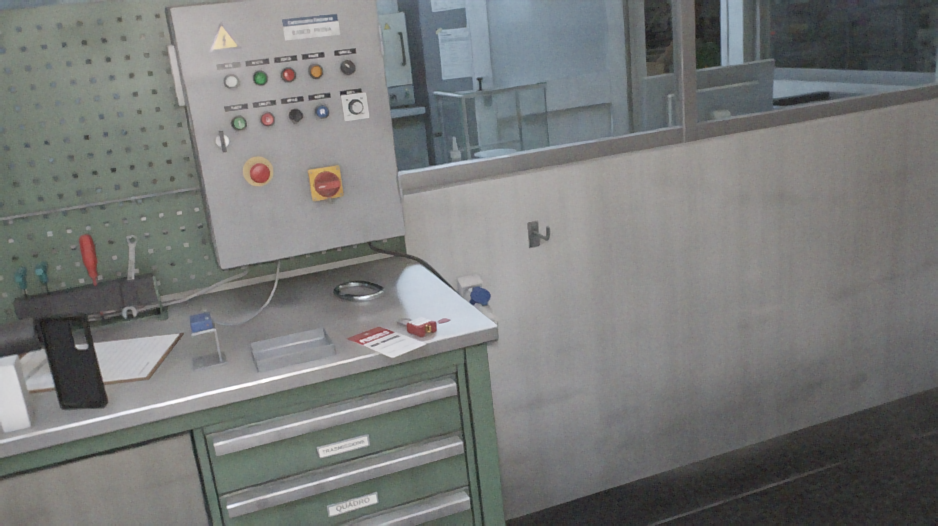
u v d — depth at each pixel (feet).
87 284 6.061
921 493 7.769
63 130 5.771
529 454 7.945
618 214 7.659
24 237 5.845
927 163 8.811
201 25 5.218
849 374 9.147
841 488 7.972
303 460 5.022
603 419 8.147
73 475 6.518
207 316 4.966
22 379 4.446
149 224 6.110
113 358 5.243
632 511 7.964
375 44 5.615
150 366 5.046
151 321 5.914
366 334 5.225
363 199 5.840
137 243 6.112
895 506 7.622
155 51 5.852
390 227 5.957
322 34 5.480
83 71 5.728
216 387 4.675
